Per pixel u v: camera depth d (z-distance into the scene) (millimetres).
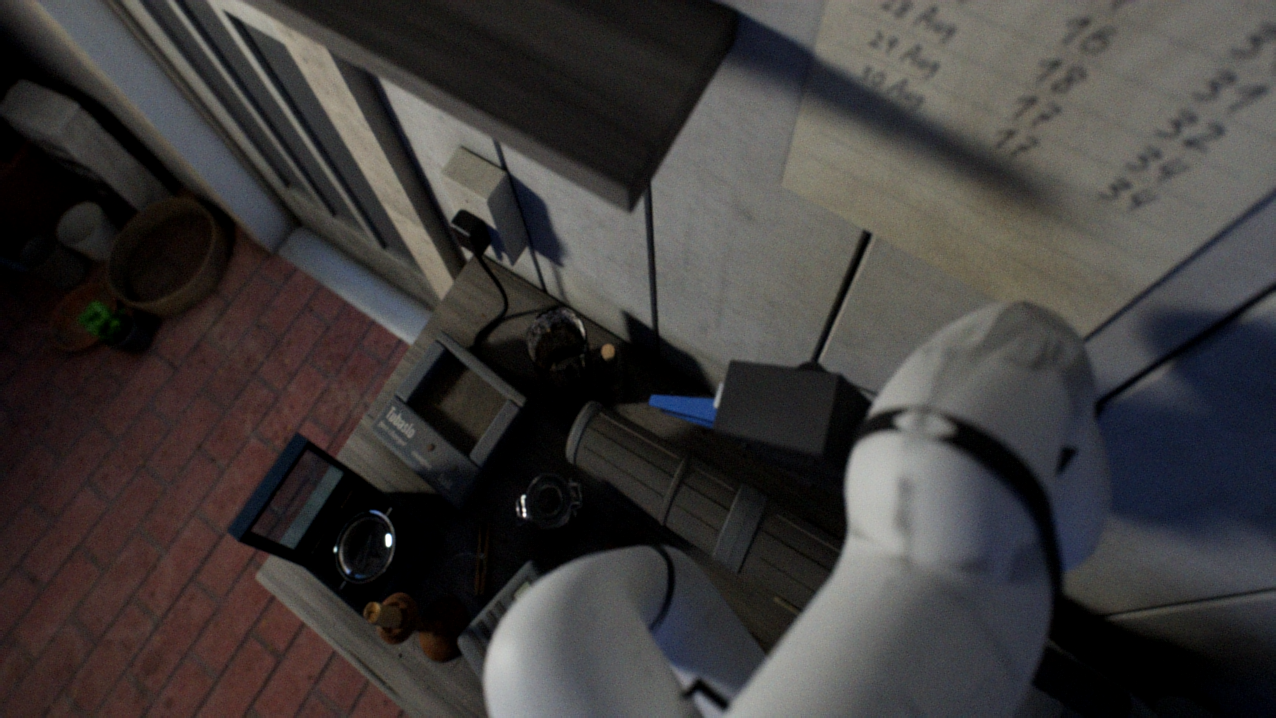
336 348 1778
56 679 1502
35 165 1827
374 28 370
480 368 785
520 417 770
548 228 720
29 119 1675
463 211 701
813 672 211
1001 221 359
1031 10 270
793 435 376
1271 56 237
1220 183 279
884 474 253
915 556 246
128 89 1390
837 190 415
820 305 529
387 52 362
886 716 197
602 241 668
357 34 369
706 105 429
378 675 711
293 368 1763
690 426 795
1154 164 289
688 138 466
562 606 279
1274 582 462
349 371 1749
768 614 710
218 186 1659
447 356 808
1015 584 239
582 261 735
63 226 1884
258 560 1575
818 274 499
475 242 698
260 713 1448
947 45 302
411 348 858
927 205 381
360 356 1764
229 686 1473
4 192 1793
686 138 467
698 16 358
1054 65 281
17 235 1941
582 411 704
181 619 1535
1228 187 279
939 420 249
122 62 1360
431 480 737
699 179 495
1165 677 665
